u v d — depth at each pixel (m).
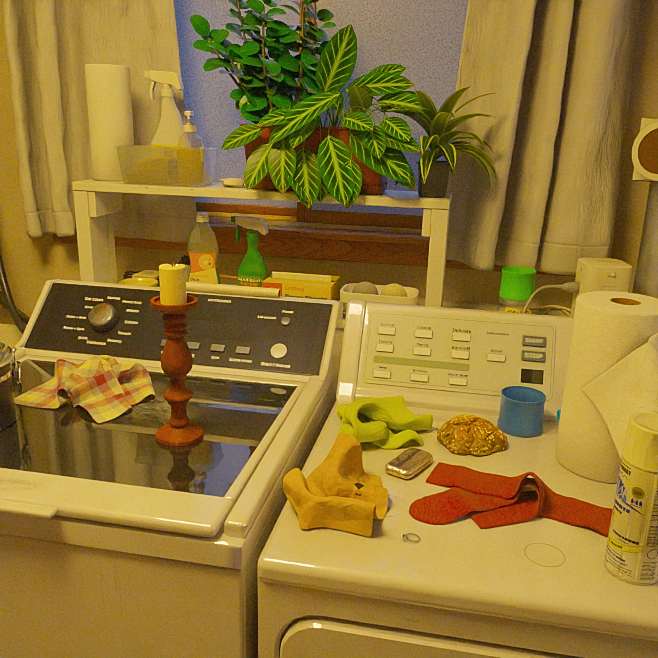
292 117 1.525
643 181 1.701
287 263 1.941
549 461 1.140
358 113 1.499
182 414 1.090
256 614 0.966
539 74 1.587
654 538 0.817
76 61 1.857
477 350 1.350
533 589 0.824
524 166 1.657
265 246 1.924
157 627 0.936
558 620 0.805
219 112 1.942
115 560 0.917
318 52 1.644
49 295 1.543
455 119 1.510
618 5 1.473
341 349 1.509
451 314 1.378
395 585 0.837
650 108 1.652
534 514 0.967
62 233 1.926
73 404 1.208
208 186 1.677
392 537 0.919
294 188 1.524
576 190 1.615
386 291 1.708
